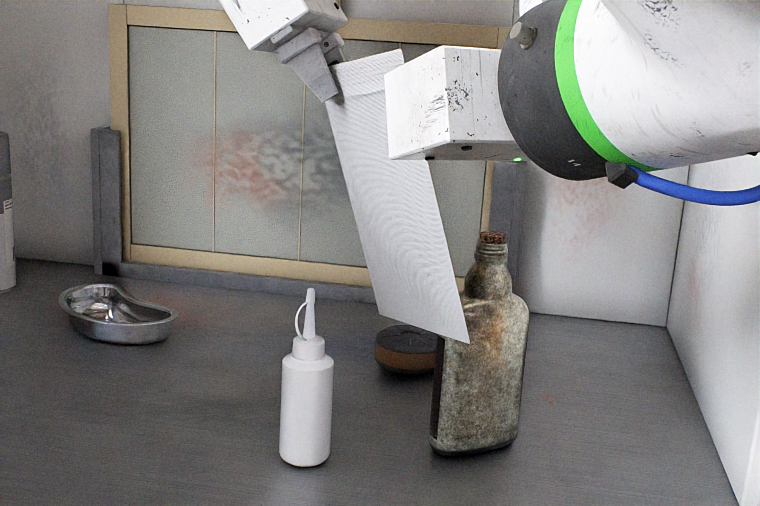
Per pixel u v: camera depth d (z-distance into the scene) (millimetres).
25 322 1058
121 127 1200
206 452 782
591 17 411
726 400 817
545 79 442
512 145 515
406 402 903
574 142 448
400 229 687
